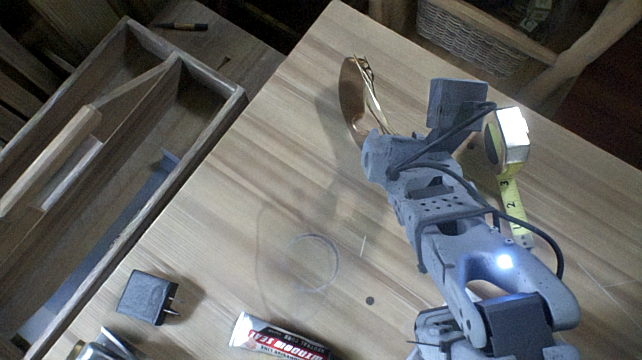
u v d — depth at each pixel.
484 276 0.319
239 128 0.585
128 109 0.672
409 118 0.582
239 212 0.554
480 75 0.938
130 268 0.539
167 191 0.662
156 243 0.547
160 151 0.744
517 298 0.267
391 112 0.585
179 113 0.761
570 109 1.438
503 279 0.305
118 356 0.473
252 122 0.587
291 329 0.515
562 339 0.504
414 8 0.987
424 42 0.963
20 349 0.657
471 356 0.276
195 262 0.539
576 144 0.566
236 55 0.799
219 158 0.574
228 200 0.559
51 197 0.647
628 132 1.412
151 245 0.546
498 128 0.512
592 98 1.447
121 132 0.687
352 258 0.535
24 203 0.593
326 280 0.529
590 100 1.445
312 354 0.486
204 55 0.801
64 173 0.738
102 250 0.697
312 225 0.547
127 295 0.506
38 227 0.646
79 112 0.607
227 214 0.554
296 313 0.519
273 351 0.493
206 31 0.814
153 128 0.752
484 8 0.928
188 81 0.765
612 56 1.485
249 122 0.587
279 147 0.576
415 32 0.970
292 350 0.489
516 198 0.543
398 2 0.992
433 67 0.601
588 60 0.621
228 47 0.804
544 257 0.529
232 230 0.548
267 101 0.594
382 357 0.504
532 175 0.556
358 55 0.609
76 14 0.839
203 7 0.828
